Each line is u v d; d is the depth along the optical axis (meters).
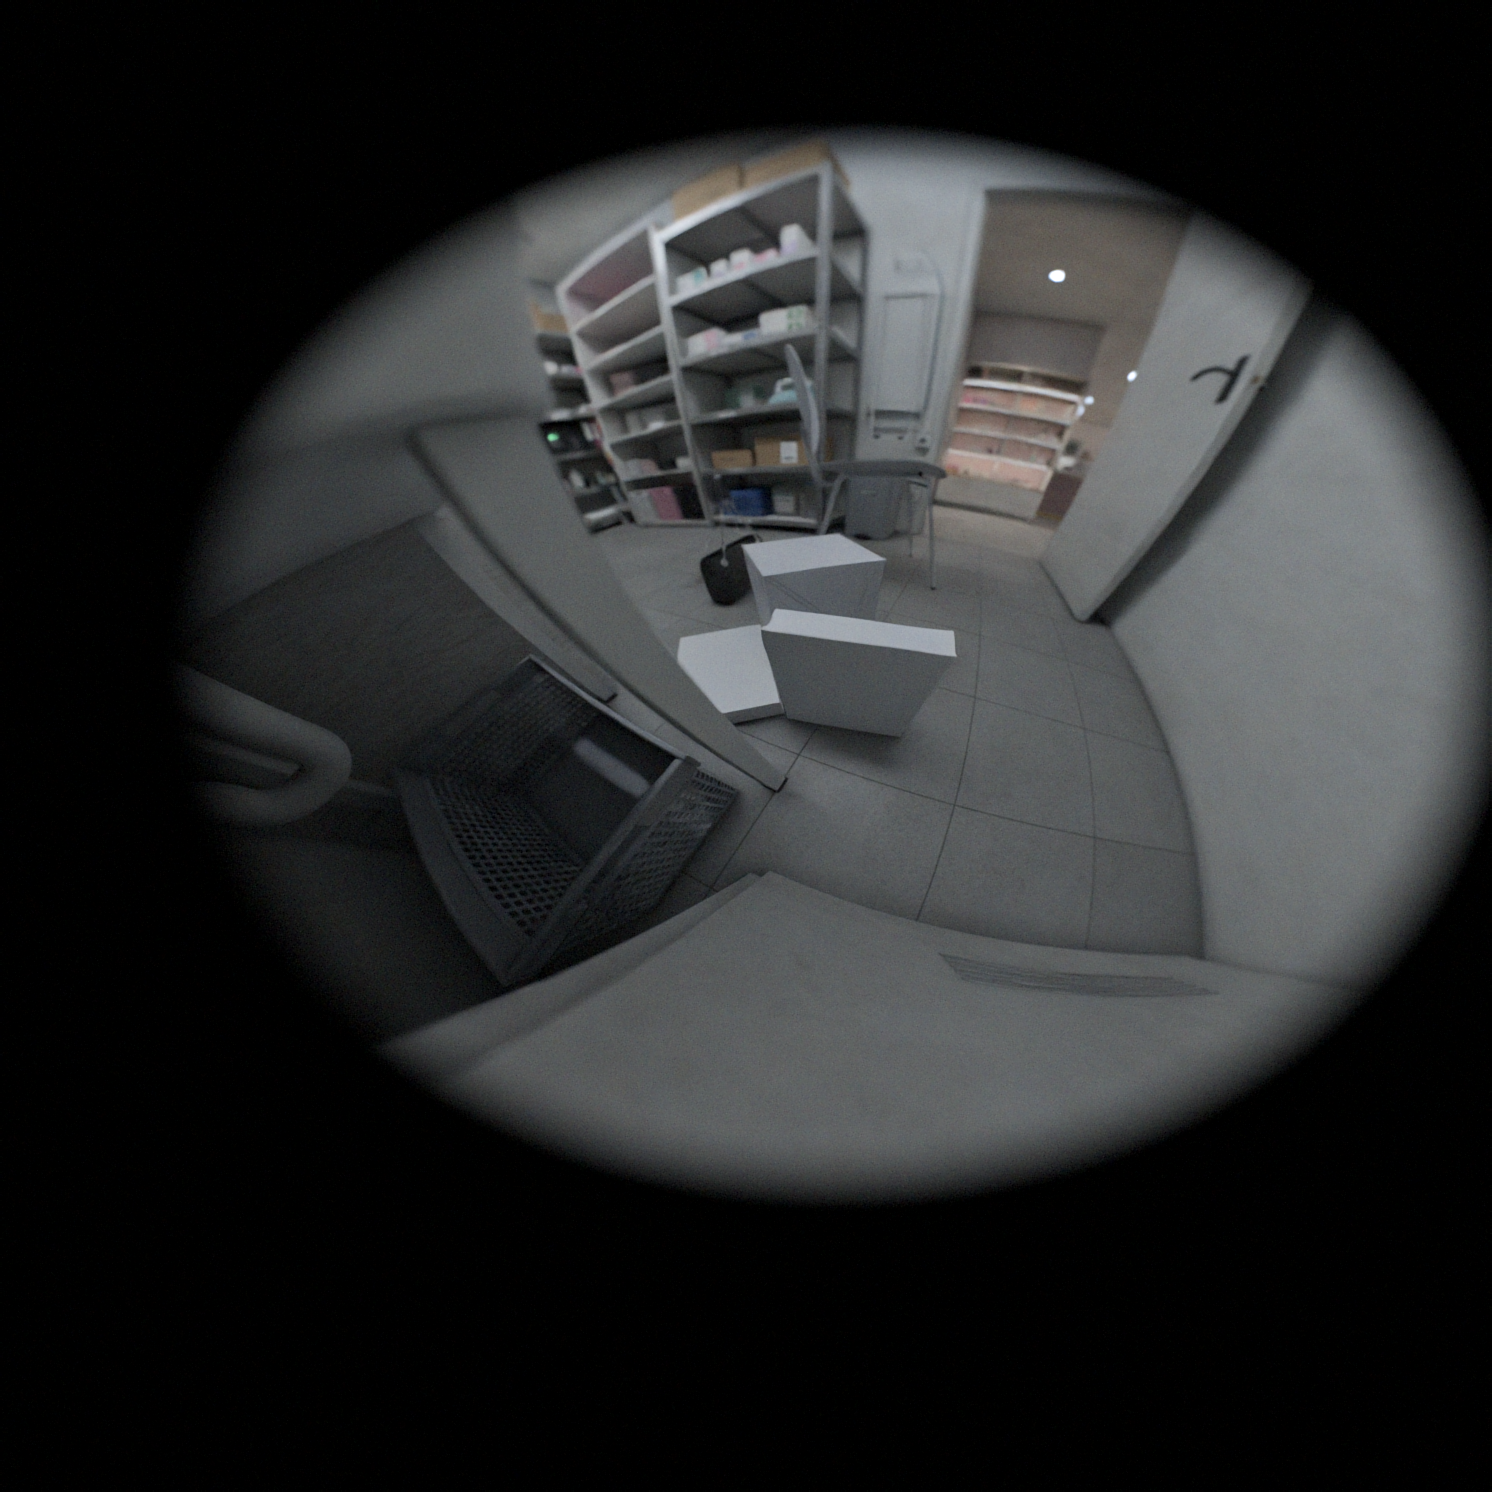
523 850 0.211
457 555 0.184
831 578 0.457
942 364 0.727
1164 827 0.316
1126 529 0.627
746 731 0.494
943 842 0.348
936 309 0.487
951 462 2.523
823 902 0.240
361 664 0.127
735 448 1.399
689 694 0.155
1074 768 0.435
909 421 0.978
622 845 0.307
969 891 0.287
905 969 0.119
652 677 0.124
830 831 0.363
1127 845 0.306
